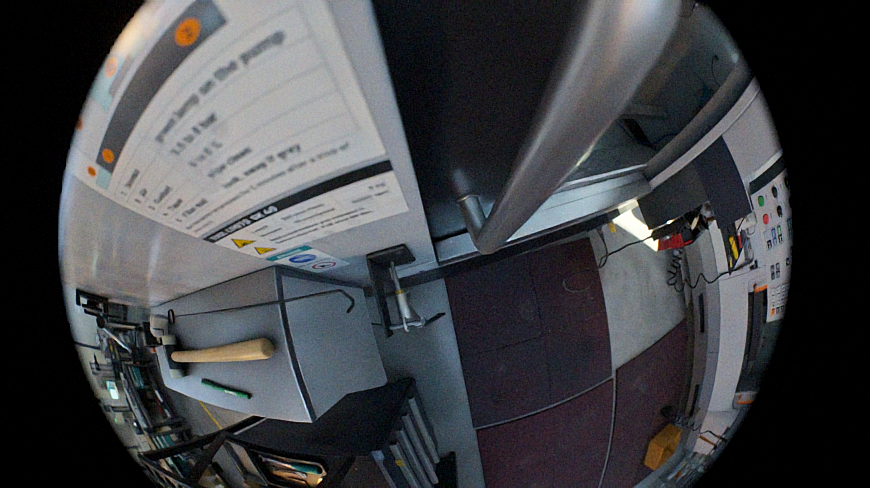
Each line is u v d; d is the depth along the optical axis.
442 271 0.930
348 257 0.322
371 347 0.508
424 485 0.474
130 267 0.103
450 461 0.900
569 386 1.038
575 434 0.917
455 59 0.120
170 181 0.071
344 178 0.143
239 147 0.083
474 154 0.240
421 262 0.514
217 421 1.069
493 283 1.259
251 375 0.221
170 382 0.212
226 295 0.254
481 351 1.166
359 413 0.694
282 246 0.214
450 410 1.099
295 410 0.207
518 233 0.526
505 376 1.111
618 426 0.856
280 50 0.051
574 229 0.948
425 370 1.181
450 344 1.210
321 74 0.069
